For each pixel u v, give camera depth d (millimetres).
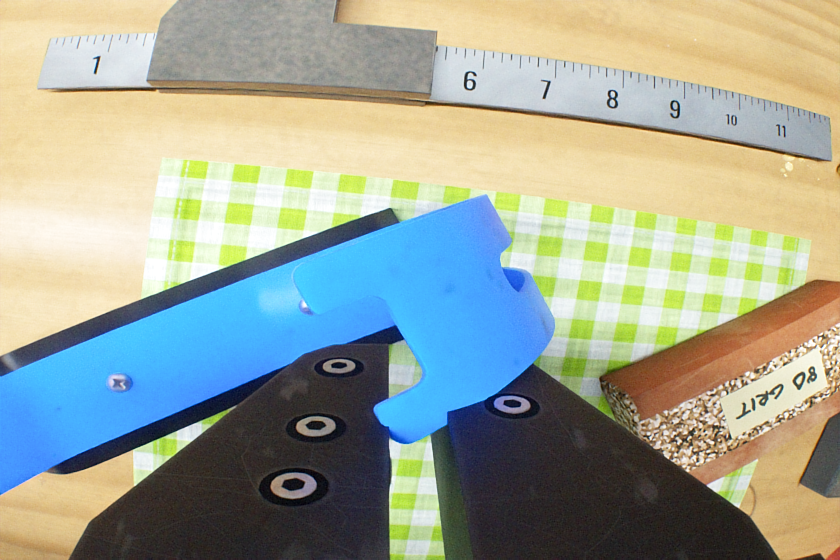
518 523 63
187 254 200
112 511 62
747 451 203
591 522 63
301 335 189
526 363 102
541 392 96
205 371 178
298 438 80
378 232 183
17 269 194
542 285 215
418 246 92
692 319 223
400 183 206
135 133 195
